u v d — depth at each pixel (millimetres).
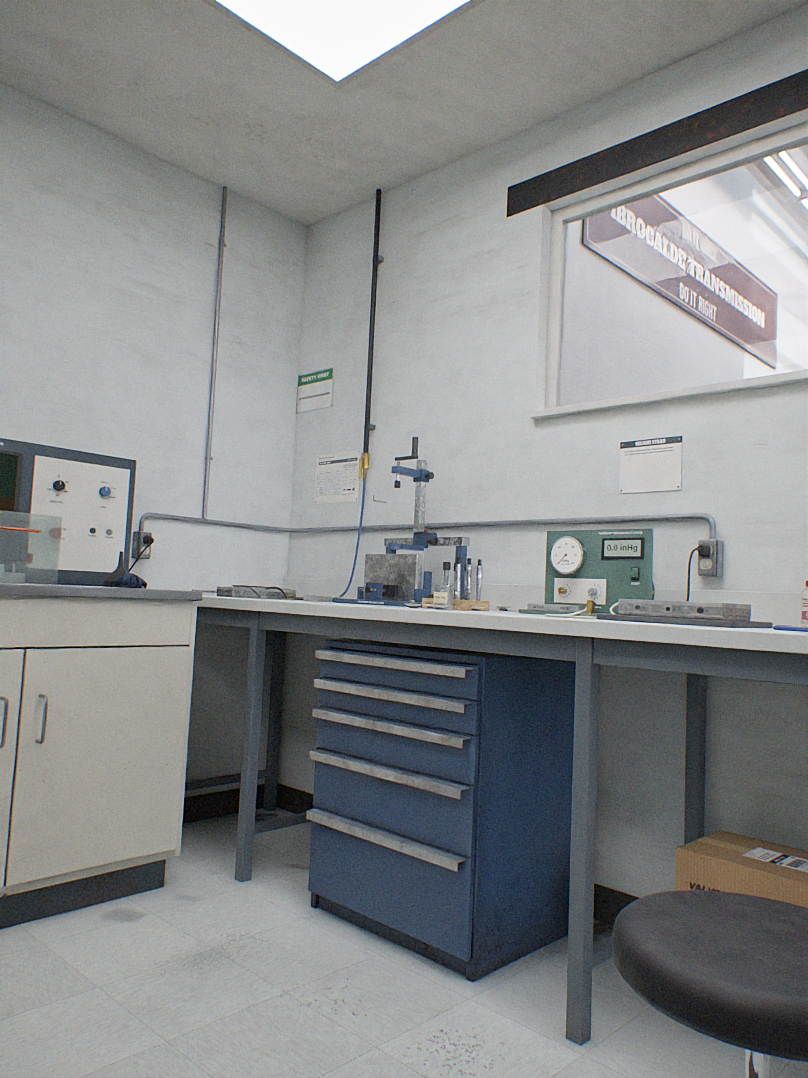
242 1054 1636
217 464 3334
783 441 2166
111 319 3012
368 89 2680
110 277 3013
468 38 2417
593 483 2554
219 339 3352
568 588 2357
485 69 2553
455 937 2006
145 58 2581
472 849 2000
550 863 2235
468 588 2405
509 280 2858
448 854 2031
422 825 2110
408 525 3068
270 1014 1793
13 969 1950
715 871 1886
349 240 3485
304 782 3385
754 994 807
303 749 3407
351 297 3443
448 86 2645
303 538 3528
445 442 3002
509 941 2093
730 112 2344
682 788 2275
